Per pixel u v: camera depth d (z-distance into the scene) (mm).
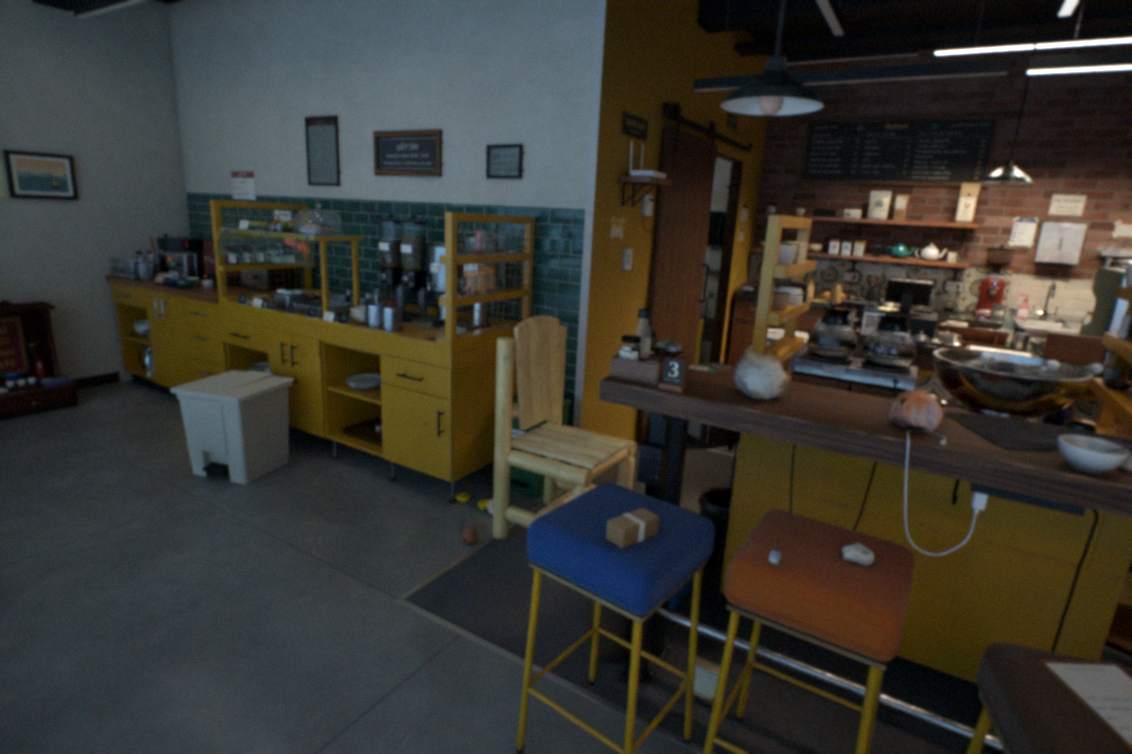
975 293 5092
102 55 4483
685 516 1616
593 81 3040
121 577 2437
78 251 4570
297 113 4230
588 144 3119
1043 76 4604
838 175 5462
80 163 4485
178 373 4432
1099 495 1214
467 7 3343
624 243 3552
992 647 1179
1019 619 1838
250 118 4511
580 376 3412
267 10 4194
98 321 4762
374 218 4027
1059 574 1763
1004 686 1094
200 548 2672
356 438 3585
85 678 1918
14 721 1745
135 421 4124
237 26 4394
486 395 3237
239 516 2961
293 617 2260
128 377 5016
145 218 4921
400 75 3682
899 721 1920
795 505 2136
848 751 1799
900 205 5126
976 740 1224
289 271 4304
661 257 3942
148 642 2090
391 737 1769
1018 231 4864
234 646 2096
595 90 3044
